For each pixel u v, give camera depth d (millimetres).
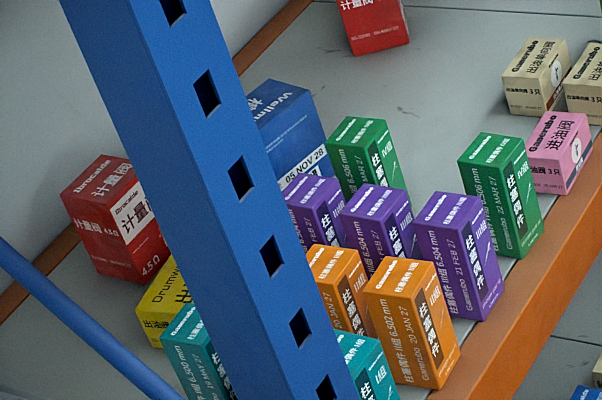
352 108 1189
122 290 1073
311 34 1321
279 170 1068
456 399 869
